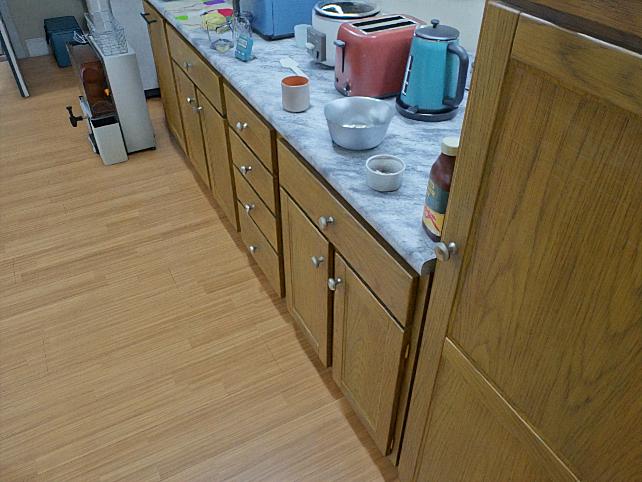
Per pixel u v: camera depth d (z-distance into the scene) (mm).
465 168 815
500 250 809
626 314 639
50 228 2588
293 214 1591
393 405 1350
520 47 653
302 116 1488
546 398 816
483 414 990
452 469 1171
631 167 576
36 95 3805
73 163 3066
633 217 592
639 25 517
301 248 1638
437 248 893
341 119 1397
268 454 1673
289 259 1761
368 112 1394
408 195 1180
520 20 641
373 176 1176
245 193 2009
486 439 1007
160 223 2615
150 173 2977
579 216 658
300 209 1533
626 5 523
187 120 2593
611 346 674
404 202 1159
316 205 1405
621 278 630
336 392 1851
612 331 665
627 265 617
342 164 1285
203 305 2179
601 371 701
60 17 4302
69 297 2219
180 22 2152
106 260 2401
